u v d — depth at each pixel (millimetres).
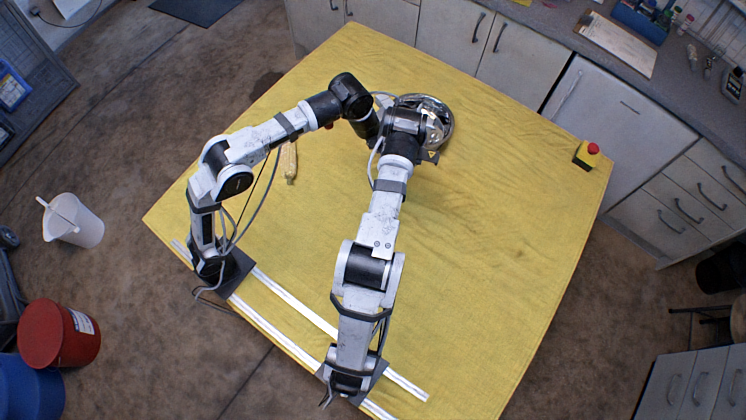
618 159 1263
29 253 1621
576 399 1351
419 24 1401
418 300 866
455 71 1182
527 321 839
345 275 488
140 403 1338
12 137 1906
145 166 1849
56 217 1505
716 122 885
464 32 1300
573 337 1468
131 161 1866
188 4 2498
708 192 1059
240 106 2010
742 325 1010
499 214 959
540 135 1073
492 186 995
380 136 601
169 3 2528
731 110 917
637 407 1294
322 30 1794
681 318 1473
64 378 1353
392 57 1207
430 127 705
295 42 2033
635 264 1605
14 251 1623
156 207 970
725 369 868
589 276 1586
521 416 1335
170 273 1597
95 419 1286
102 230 1670
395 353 814
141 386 1371
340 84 595
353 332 509
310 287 879
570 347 1450
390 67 1186
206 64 2176
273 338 826
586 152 985
